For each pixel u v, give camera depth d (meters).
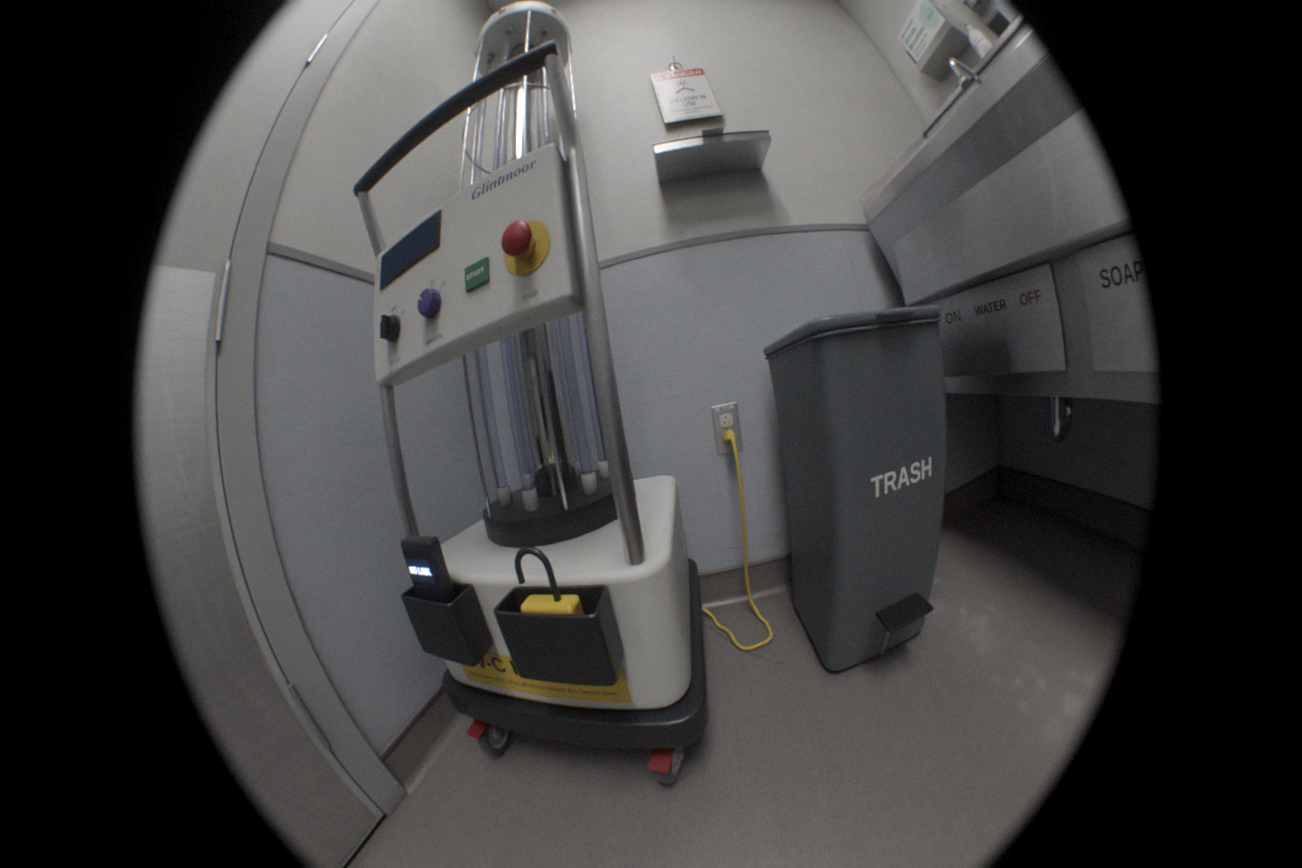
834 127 0.634
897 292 0.661
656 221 0.741
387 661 0.331
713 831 0.215
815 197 0.675
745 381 0.744
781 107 0.654
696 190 0.720
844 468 0.391
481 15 0.607
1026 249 0.167
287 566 0.196
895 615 0.352
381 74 0.281
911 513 0.376
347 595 0.299
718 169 0.684
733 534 0.775
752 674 0.510
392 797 0.172
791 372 0.513
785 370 0.543
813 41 0.584
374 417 0.440
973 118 0.148
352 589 0.313
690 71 0.660
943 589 0.456
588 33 0.696
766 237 0.706
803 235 0.691
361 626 0.306
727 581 0.782
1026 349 0.245
